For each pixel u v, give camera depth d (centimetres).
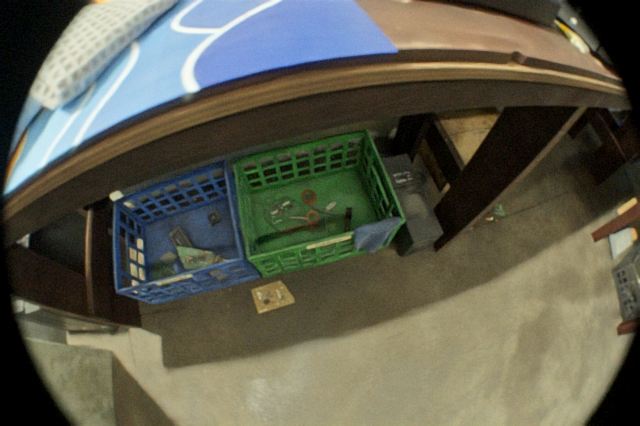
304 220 95.4
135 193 75.3
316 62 10.9
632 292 81.6
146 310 83.0
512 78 13.4
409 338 82.6
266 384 76.6
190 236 92.5
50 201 11.7
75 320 57.5
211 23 11.7
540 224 97.7
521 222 97.8
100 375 65.2
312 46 10.5
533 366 76.6
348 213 94.5
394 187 84.7
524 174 47.0
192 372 76.4
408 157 88.9
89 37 9.0
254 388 75.9
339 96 13.5
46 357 42.1
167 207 97.4
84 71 9.0
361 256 92.2
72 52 8.3
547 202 101.8
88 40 8.9
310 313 85.3
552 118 34.0
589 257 92.2
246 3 12.5
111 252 88.7
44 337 60.7
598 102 18.6
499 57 12.1
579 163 112.3
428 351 80.9
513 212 99.4
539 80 13.8
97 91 10.1
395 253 92.7
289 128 14.8
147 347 78.1
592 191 105.9
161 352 78.0
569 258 92.1
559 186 105.4
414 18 12.2
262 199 98.0
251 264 79.3
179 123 11.0
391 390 76.4
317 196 98.7
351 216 96.2
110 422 61.4
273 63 10.1
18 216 10.8
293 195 98.7
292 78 11.2
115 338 78.0
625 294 78.3
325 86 11.8
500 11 14.4
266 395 75.2
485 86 14.9
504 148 48.8
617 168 87.9
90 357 62.5
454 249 93.5
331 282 89.0
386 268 90.9
